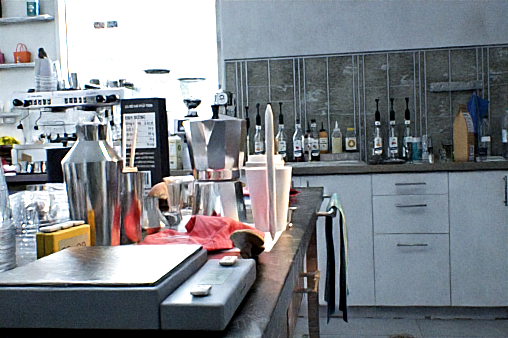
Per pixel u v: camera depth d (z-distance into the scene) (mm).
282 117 3841
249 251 817
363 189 3217
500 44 3842
